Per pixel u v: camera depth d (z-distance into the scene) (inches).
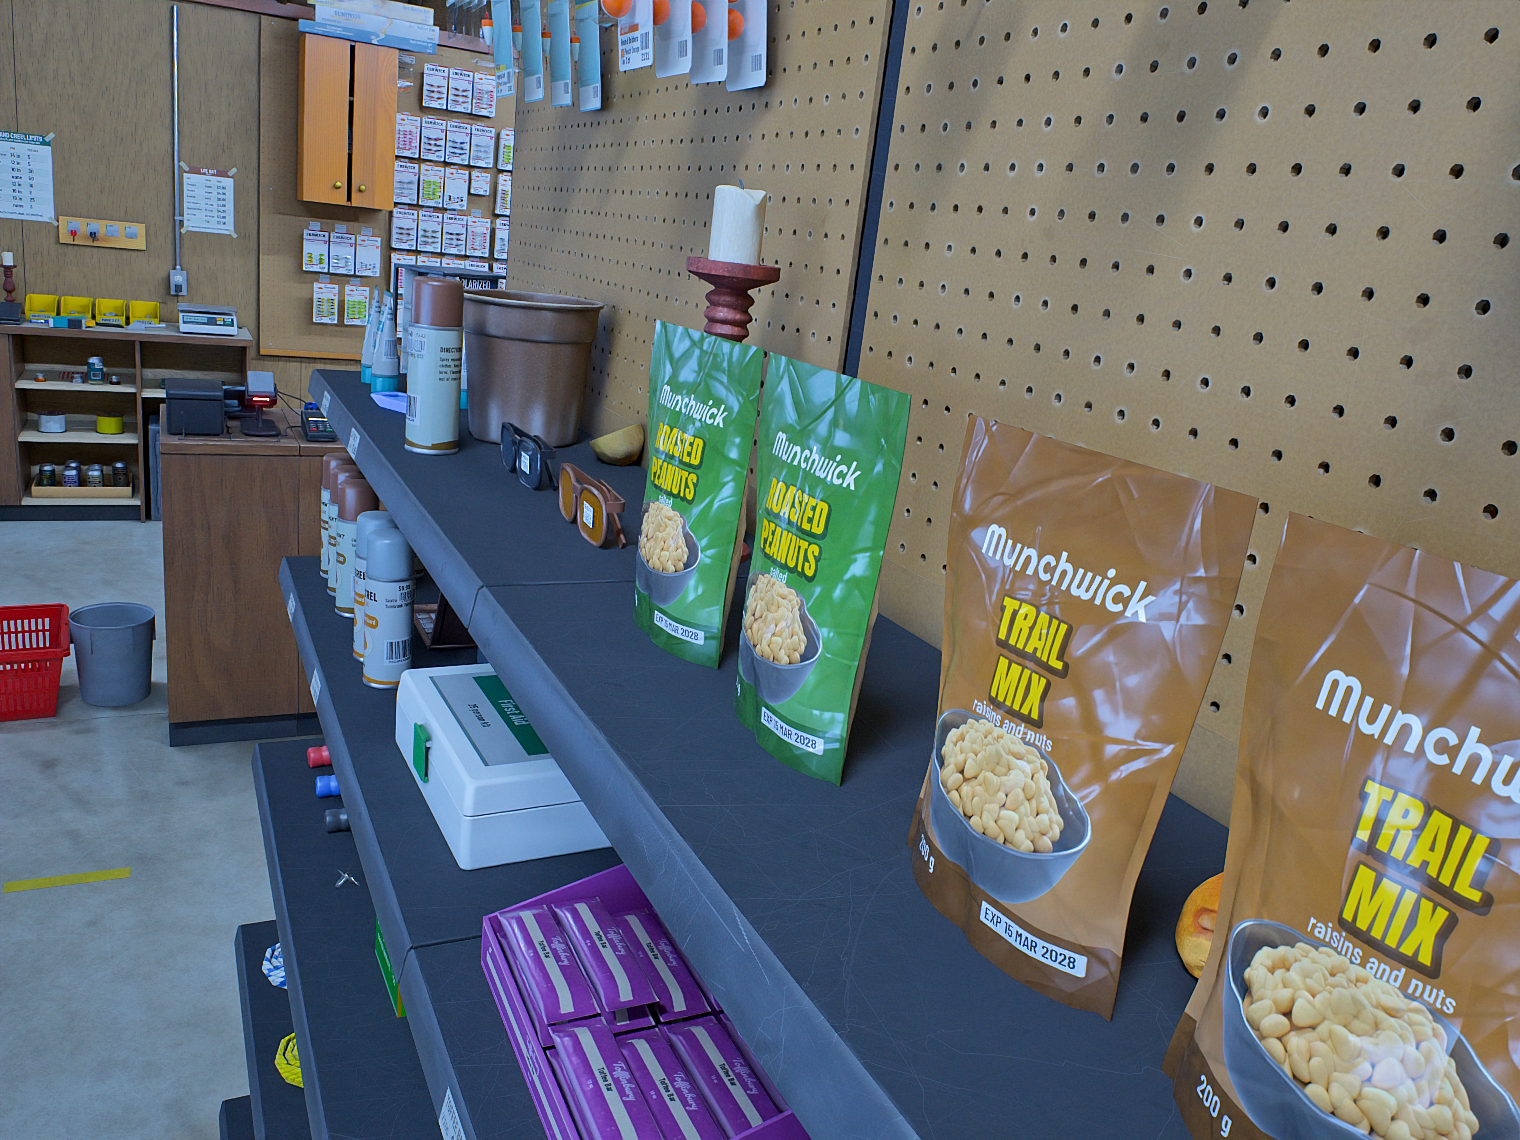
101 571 181.79
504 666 27.39
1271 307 20.53
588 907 31.84
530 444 41.20
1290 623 12.60
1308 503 19.97
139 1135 76.19
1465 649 10.92
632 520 38.84
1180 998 16.13
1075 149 24.82
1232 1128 12.74
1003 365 27.19
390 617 48.55
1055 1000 15.75
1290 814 12.25
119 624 141.83
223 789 121.44
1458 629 10.98
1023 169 26.35
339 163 211.15
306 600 59.00
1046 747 15.72
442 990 30.94
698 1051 27.75
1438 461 17.86
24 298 205.20
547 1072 26.27
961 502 17.73
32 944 93.47
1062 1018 15.39
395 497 40.31
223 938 97.50
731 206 32.41
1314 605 12.33
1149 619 14.48
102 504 205.33
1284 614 12.66
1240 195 21.04
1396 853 11.15
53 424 202.11
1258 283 20.76
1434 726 11.08
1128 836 15.02
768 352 37.72
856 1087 13.85
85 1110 77.61
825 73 34.02
